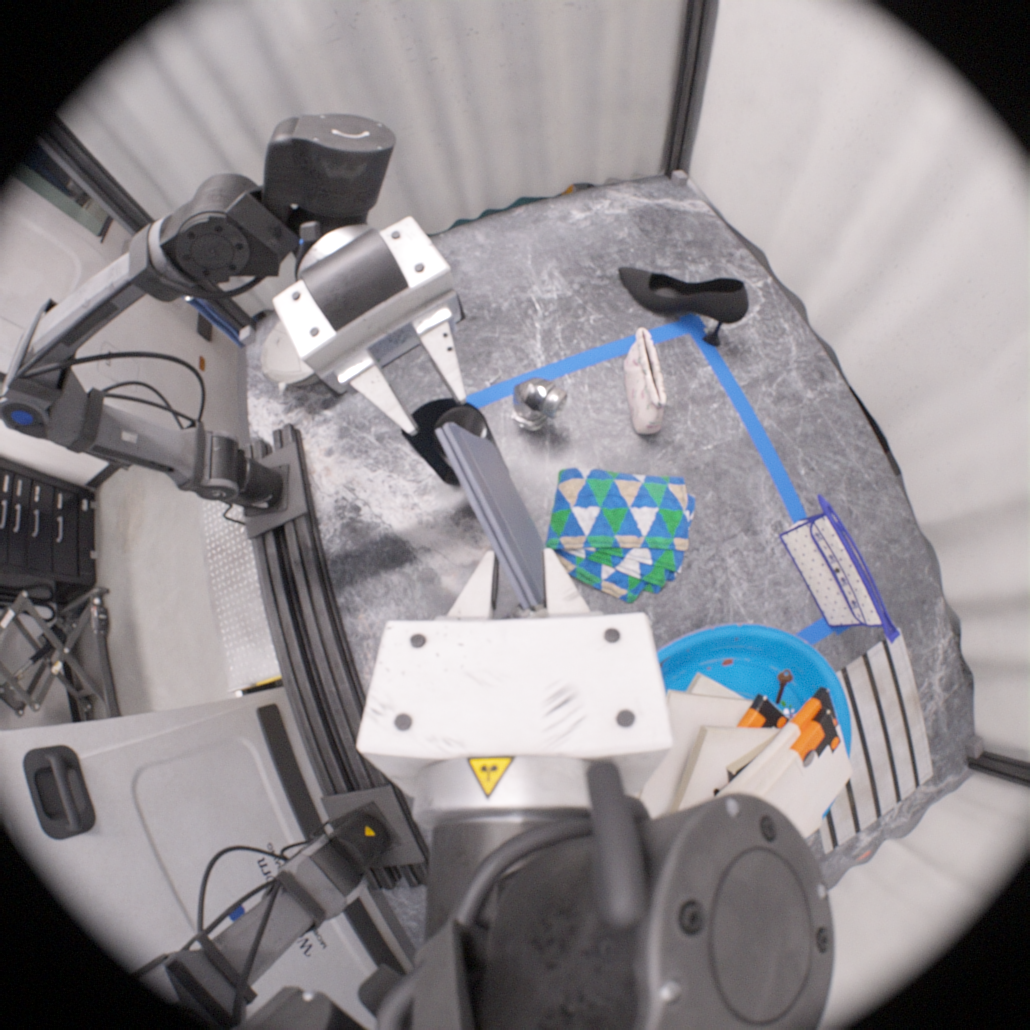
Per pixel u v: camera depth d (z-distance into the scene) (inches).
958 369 14.39
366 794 18.63
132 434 13.38
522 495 23.68
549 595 7.19
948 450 16.83
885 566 20.20
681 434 23.59
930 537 19.81
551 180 28.10
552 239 28.38
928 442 18.31
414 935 17.42
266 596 22.17
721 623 20.82
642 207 28.62
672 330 25.36
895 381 19.27
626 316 25.95
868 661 18.93
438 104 19.46
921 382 17.32
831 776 14.40
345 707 20.44
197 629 57.03
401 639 5.49
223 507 61.50
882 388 20.59
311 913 10.07
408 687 4.89
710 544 21.91
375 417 25.97
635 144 26.55
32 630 49.71
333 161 6.44
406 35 14.27
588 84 20.61
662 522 21.19
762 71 14.97
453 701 4.74
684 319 25.49
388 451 25.26
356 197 7.58
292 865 11.82
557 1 13.87
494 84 19.25
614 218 28.49
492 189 27.96
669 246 27.27
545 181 28.24
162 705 54.26
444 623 5.71
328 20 11.60
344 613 23.07
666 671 20.03
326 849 13.66
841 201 16.74
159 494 64.70
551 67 18.48
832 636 19.75
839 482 21.81
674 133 25.00
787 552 21.27
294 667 21.24
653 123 24.52
